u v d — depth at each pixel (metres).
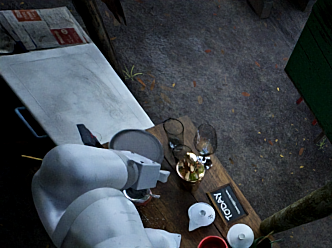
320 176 2.249
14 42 1.165
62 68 0.887
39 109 0.833
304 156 2.207
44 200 0.299
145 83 1.681
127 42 1.679
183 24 1.905
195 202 0.818
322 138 2.354
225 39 2.059
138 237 0.300
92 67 0.934
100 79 0.938
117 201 0.298
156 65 1.741
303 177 2.155
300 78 0.421
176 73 1.799
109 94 0.942
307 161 2.212
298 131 2.233
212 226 0.828
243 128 1.970
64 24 1.288
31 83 0.837
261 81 2.148
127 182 0.373
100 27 1.148
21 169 1.294
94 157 0.308
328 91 0.392
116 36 1.653
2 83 1.329
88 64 0.929
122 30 1.680
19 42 1.188
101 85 0.936
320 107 0.425
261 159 1.991
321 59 0.368
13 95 1.340
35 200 0.299
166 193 0.781
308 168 2.201
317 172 2.242
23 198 1.275
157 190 0.771
